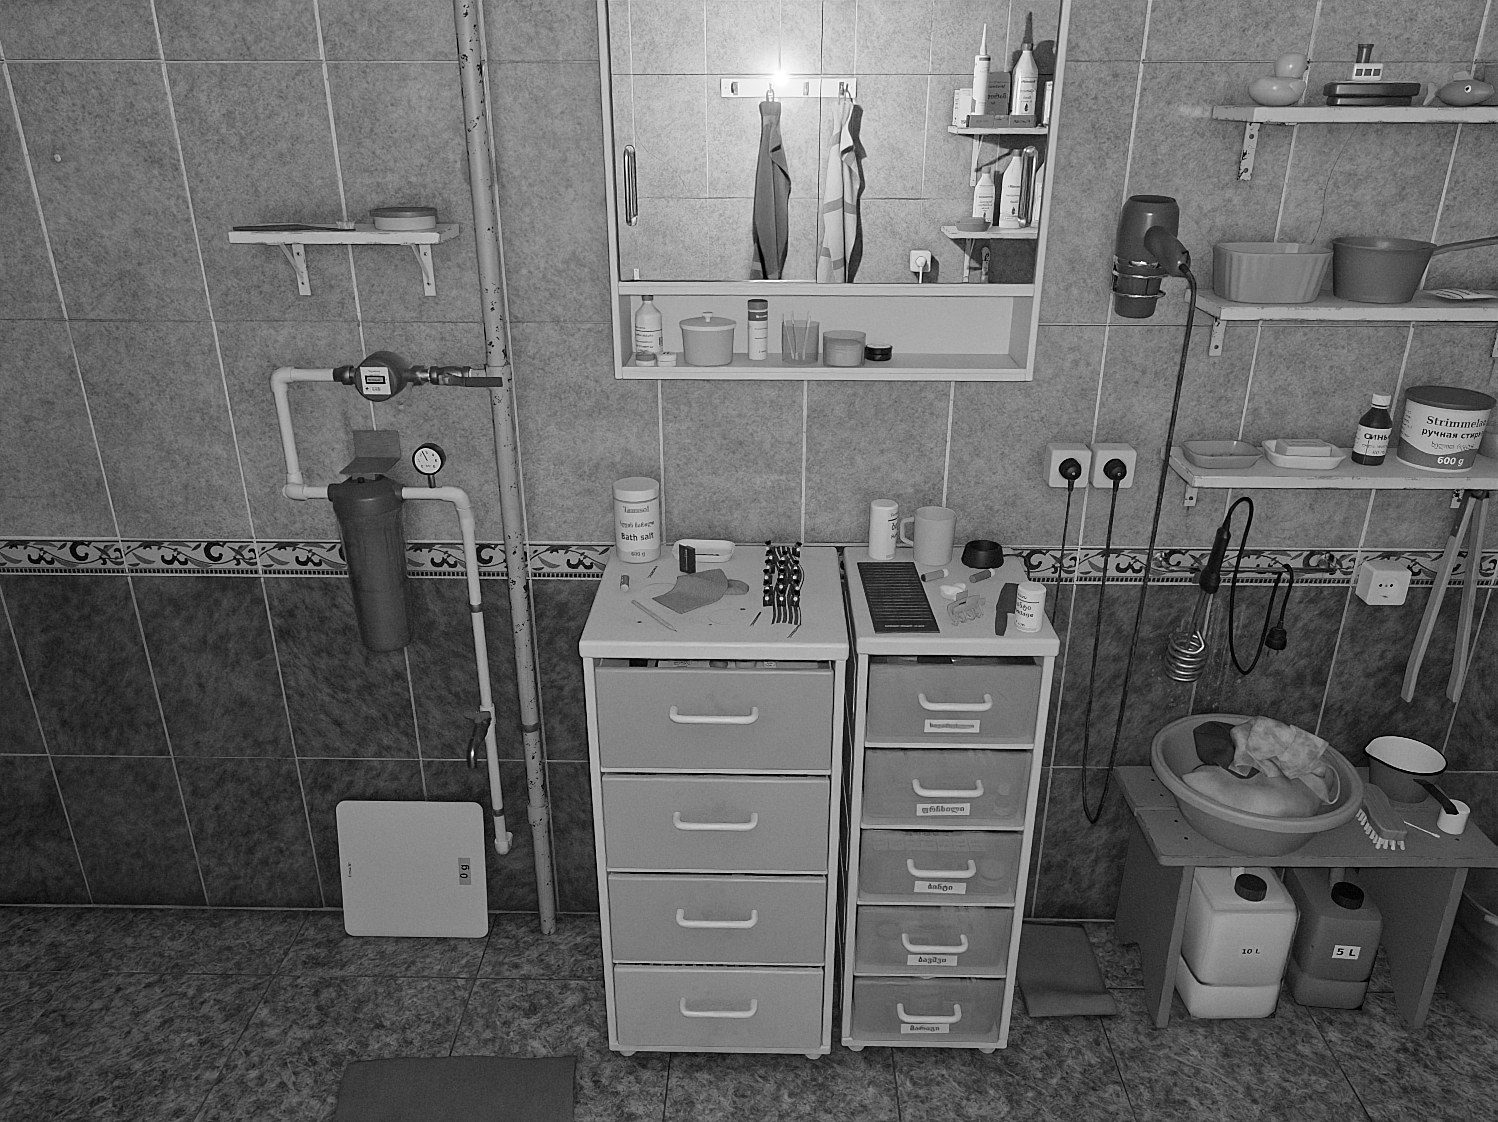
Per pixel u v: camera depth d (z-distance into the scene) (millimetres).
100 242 1839
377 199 1803
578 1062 2013
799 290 1699
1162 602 2058
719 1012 1909
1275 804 1879
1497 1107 1925
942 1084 1969
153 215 1820
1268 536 2002
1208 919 2023
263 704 2186
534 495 2001
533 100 1739
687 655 1673
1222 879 2075
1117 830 2263
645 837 1805
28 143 1780
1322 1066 2005
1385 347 1864
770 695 1695
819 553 1982
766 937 1881
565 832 2293
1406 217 1781
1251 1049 2041
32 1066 2004
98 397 1945
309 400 1939
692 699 1700
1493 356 1860
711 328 1757
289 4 1693
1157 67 1702
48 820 2308
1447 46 1683
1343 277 1724
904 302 1844
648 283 1700
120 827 2312
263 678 2162
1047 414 1922
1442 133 1730
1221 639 2086
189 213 1818
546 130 1756
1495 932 2020
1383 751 2141
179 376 1927
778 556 1963
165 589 2091
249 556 2060
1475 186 1761
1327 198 1772
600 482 1988
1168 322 1855
